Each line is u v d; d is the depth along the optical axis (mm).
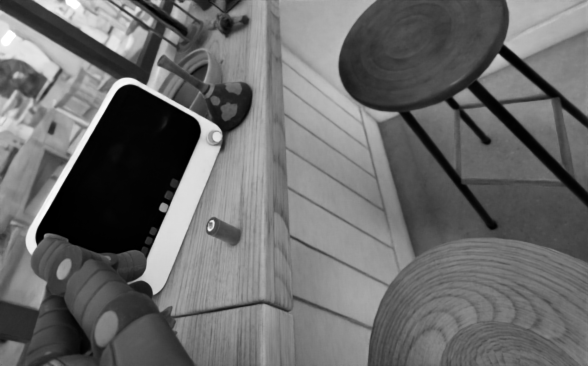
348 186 1099
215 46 682
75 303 174
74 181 379
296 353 654
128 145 412
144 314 160
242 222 363
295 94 1180
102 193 389
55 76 6520
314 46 1300
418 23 705
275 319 292
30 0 687
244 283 318
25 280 3927
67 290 180
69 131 2386
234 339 295
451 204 1152
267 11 604
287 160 950
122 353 142
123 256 257
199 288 358
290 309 310
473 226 1075
